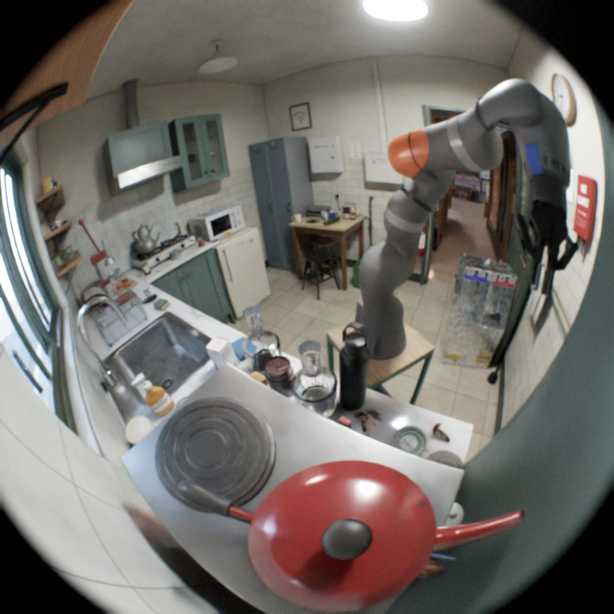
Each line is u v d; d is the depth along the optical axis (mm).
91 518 97
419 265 2695
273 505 94
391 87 1649
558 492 60
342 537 57
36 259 638
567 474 63
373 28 853
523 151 188
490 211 4335
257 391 298
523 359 1076
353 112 2079
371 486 93
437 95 1433
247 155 2692
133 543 123
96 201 1422
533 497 98
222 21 645
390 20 670
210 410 268
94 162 1243
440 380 1636
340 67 1748
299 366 790
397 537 65
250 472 202
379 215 2676
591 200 288
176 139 1638
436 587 113
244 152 2636
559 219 173
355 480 98
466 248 3593
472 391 1470
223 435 240
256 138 2695
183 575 128
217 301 2314
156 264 1866
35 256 628
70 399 386
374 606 66
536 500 89
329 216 2705
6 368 103
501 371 1481
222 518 161
